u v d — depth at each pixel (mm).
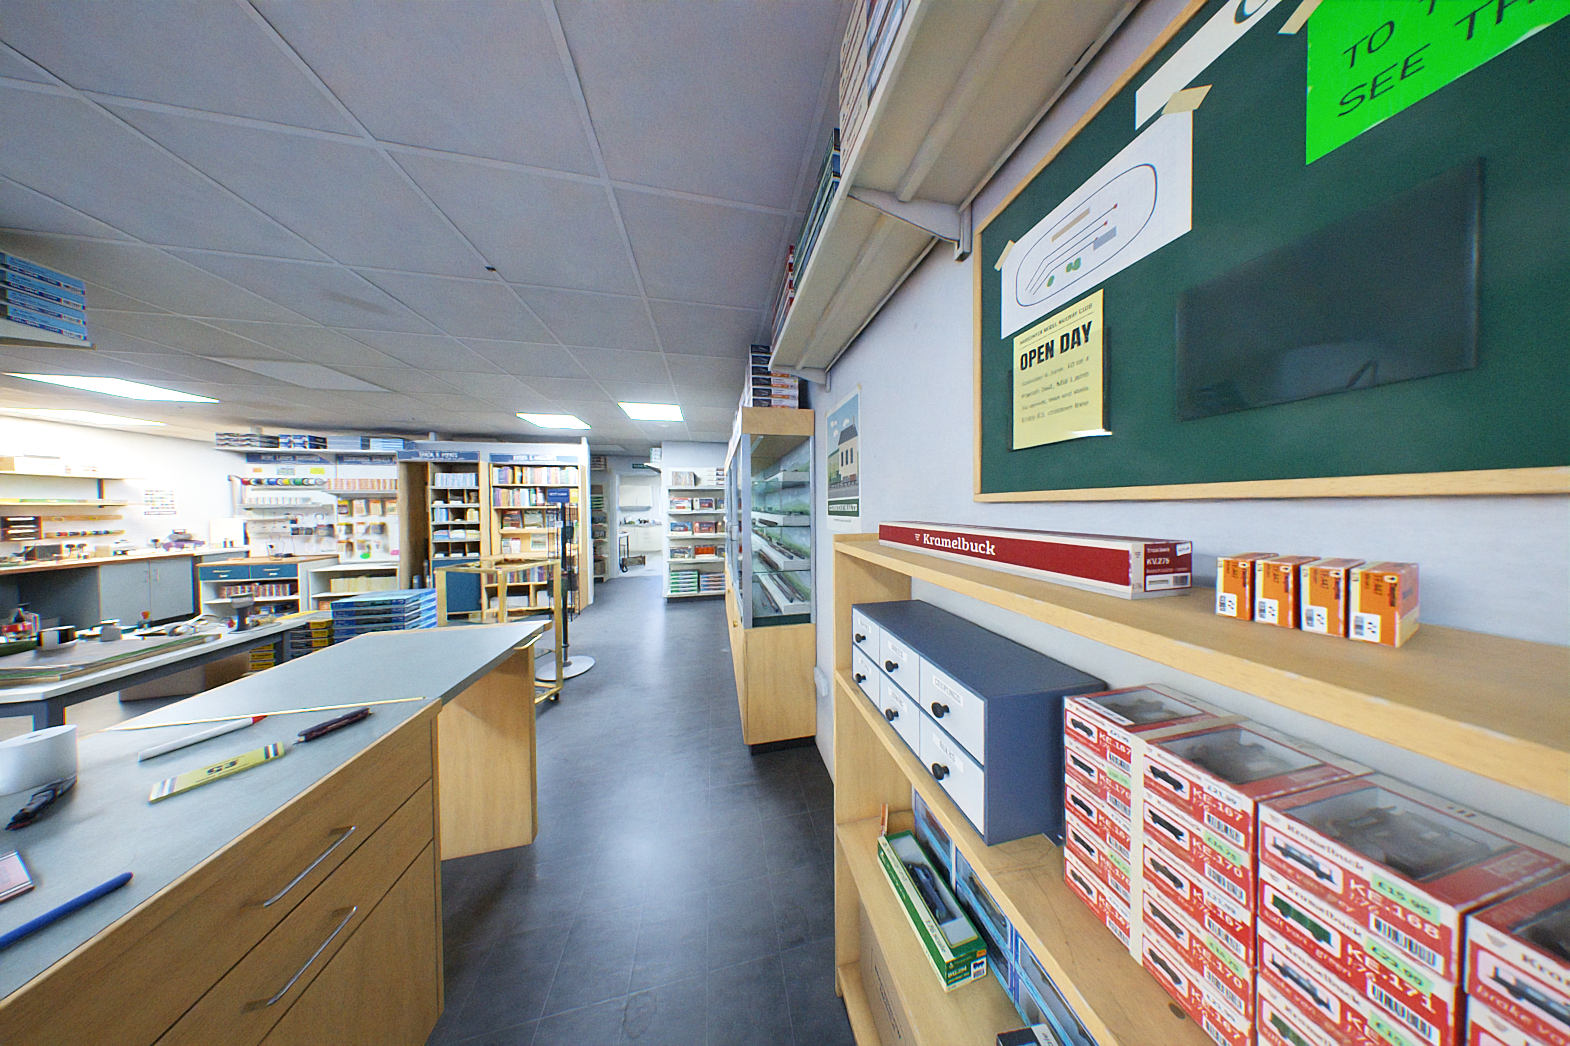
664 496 5204
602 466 6386
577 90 823
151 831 506
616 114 876
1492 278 249
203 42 734
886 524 817
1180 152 412
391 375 2572
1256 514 367
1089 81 523
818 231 880
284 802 554
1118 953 344
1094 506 522
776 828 1462
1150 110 440
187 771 621
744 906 1178
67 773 615
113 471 4154
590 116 880
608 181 1053
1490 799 252
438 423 4023
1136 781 337
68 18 697
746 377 2169
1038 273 592
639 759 1868
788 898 1201
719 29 721
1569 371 227
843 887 958
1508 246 244
